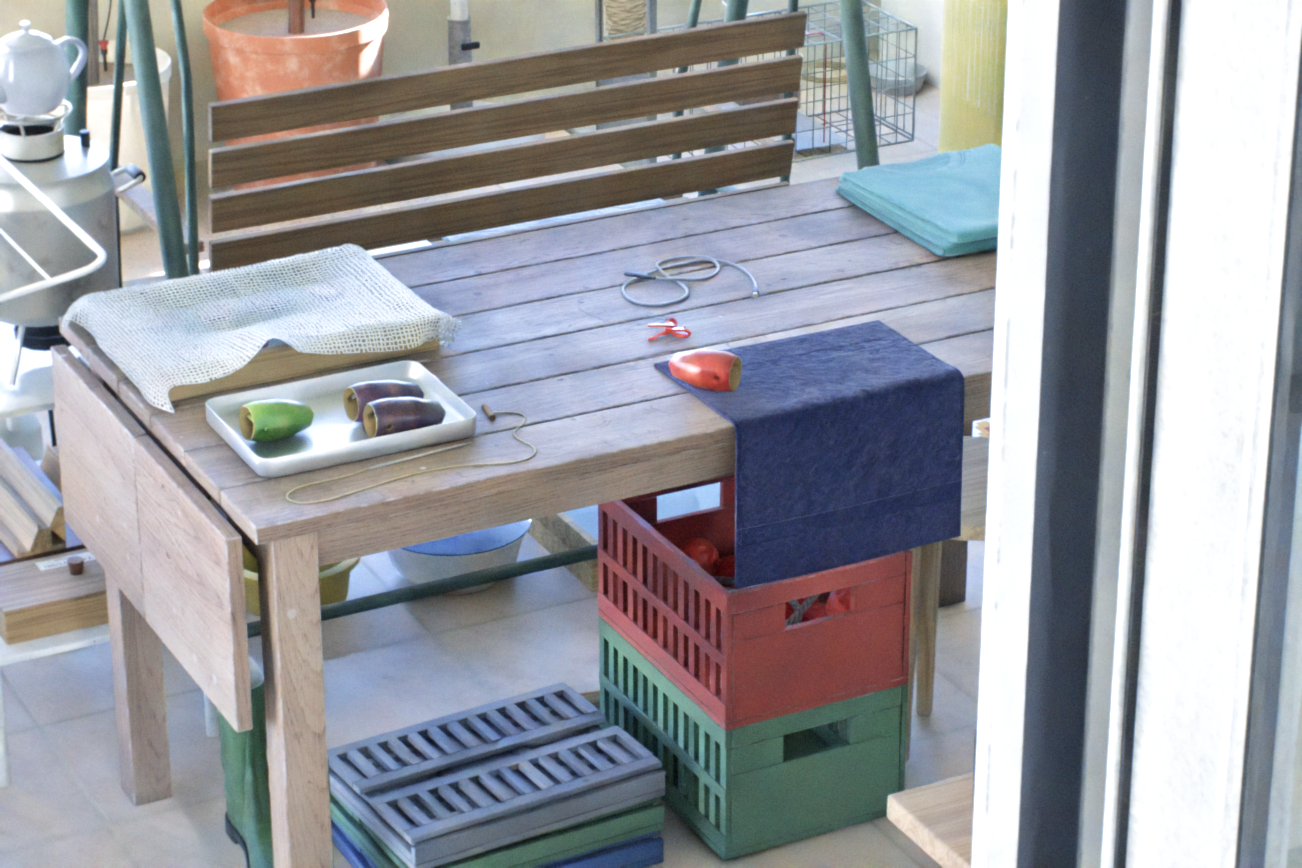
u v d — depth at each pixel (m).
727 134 5.415
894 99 7.624
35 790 4.902
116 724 5.085
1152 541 2.213
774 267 4.781
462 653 5.297
